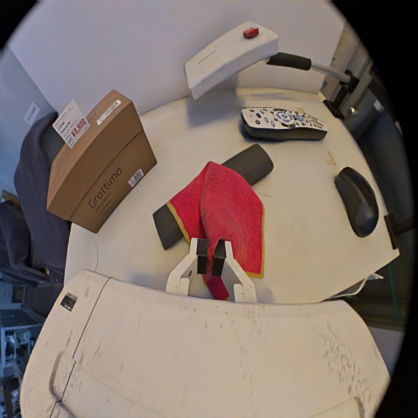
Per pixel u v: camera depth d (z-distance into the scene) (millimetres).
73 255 201
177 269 73
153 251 163
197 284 142
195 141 196
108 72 169
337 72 88
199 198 133
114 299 52
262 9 89
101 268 176
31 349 1467
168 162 196
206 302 51
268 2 77
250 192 129
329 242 111
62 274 386
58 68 121
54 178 120
